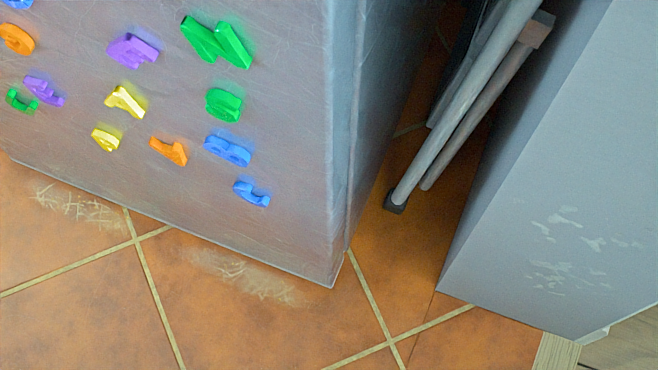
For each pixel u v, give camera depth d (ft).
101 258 3.777
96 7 1.658
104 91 2.181
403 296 3.697
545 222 2.369
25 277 3.748
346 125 2.027
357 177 2.824
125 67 1.936
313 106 1.708
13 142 3.368
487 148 3.677
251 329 3.652
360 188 3.110
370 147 2.894
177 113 2.110
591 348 3.593
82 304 3.697
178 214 3.353
